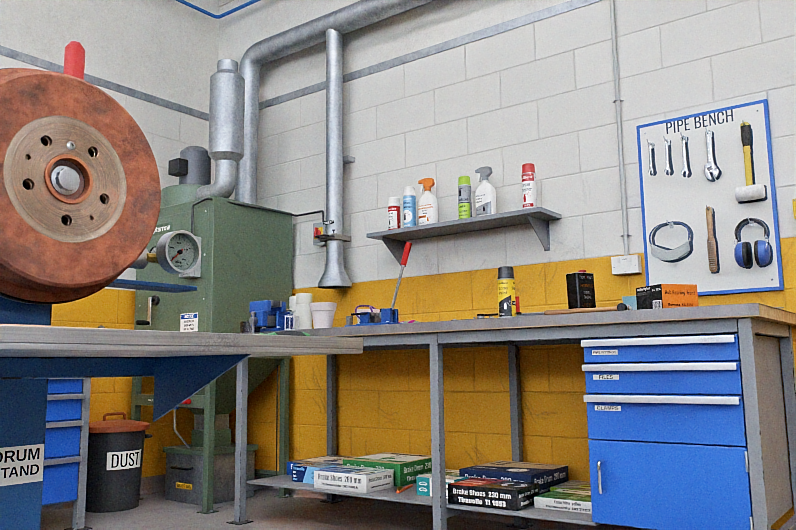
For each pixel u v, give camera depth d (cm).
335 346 105.2
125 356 107.6
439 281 380.7
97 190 101.9
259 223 422.9
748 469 219.3
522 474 294.6
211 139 416.2
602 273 328.2
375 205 412.1
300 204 448.3
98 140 102.8
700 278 300.9
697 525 226.5
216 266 395.0
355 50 433.9
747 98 298.9
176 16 486.9
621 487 241.7
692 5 316.4
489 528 330.7
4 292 95.5
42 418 102.8
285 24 473.7
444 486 285.8
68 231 98.0
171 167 437.8
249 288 412.2
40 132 96.2
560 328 261.0
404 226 380.5
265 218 427.1
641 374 241.6
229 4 511.1
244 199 453.3
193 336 85.7
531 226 351.9
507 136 365.1
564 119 347.3
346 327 316.8
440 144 389.4
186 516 367.4
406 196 381.5
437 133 391.4
